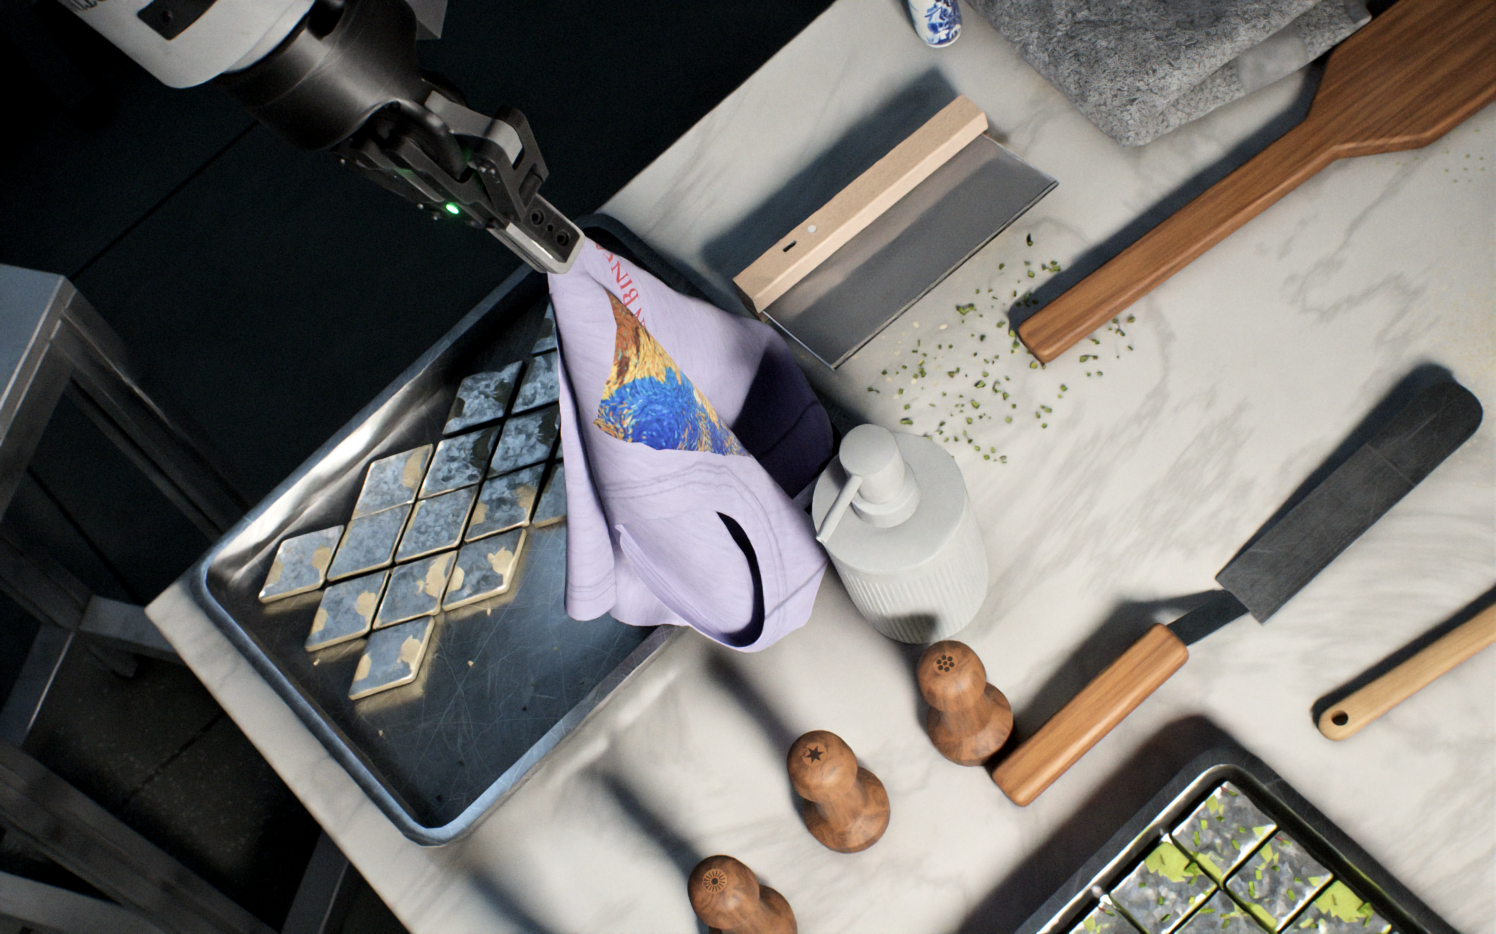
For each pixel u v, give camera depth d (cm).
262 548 136.7
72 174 269.9
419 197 102.2
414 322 249.6
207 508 178.3
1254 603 122.2
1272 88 136.1
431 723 129.8
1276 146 132.8
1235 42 133.7
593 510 117.5
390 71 94.9
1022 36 139.0
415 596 132.9
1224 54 133.7
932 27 140.8
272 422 248.1
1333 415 126.1
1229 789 116.1
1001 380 131.7
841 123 142.0
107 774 233.6
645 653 125.8
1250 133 135.1
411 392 137.6
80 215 266.9
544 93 259.4
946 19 140.5
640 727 127.3
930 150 136.1
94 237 265.0
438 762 128.7
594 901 123.4
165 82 93.6
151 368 254.9
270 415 248.5
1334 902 112.3
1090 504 127.0
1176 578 124.0
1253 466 125.9
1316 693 119.5
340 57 93.5
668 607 120.7
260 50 93.0
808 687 126.0
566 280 105.4
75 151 271.4
